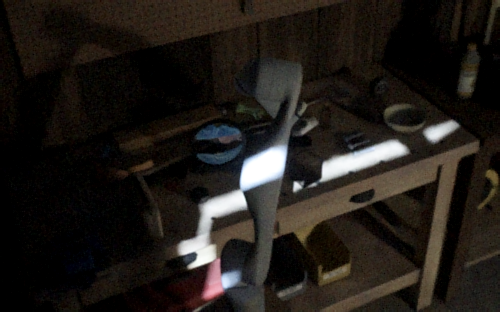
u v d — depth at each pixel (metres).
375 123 2.301
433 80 2.524
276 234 2.116
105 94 2.192
